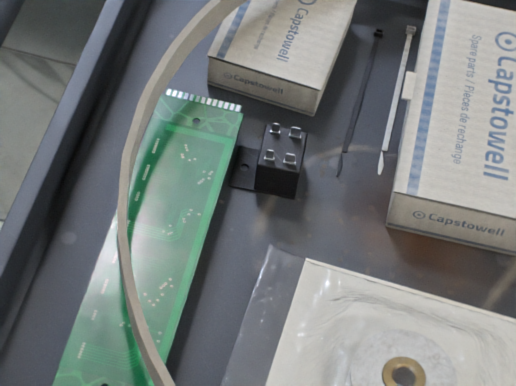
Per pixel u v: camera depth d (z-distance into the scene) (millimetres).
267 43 828
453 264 774
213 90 841
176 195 763
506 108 798
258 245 770
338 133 828
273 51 824
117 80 839
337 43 833
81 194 782
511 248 773
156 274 728
